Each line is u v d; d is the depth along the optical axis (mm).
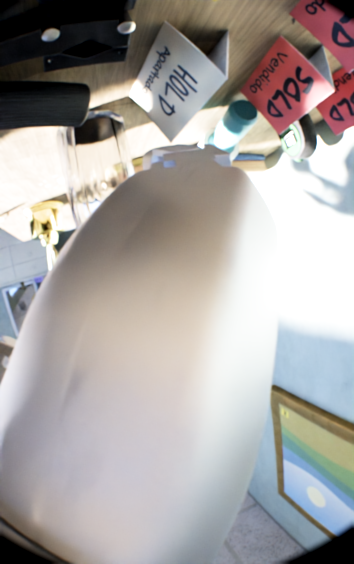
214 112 328
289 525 770
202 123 357
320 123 397
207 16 145
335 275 479
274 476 875
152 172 60
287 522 787
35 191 435
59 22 102
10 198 420
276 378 771
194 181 51
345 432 457
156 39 166
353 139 344
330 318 514
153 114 245
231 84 261
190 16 143
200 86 179
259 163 547
